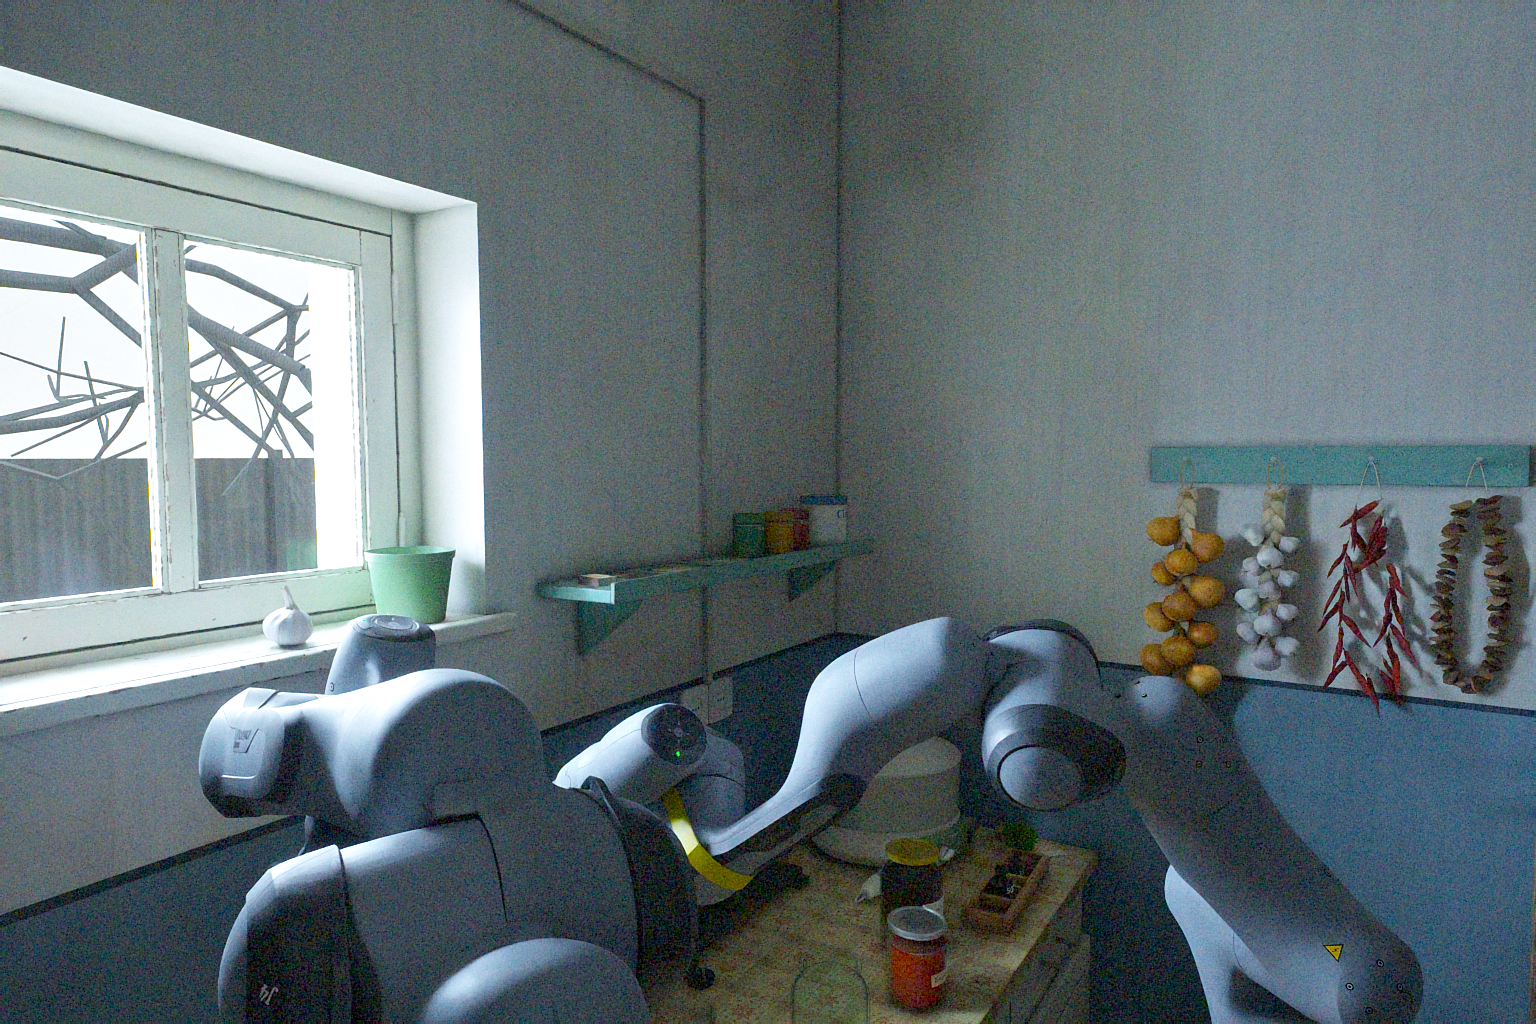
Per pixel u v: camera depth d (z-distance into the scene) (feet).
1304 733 6.116
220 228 4.013
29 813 3.144
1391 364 5.770
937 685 2.948
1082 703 2.848
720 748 3.493
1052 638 3.110
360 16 4.028
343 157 3.979
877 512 7.558
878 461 7.529
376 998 1.314
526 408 4.871
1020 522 6.972
